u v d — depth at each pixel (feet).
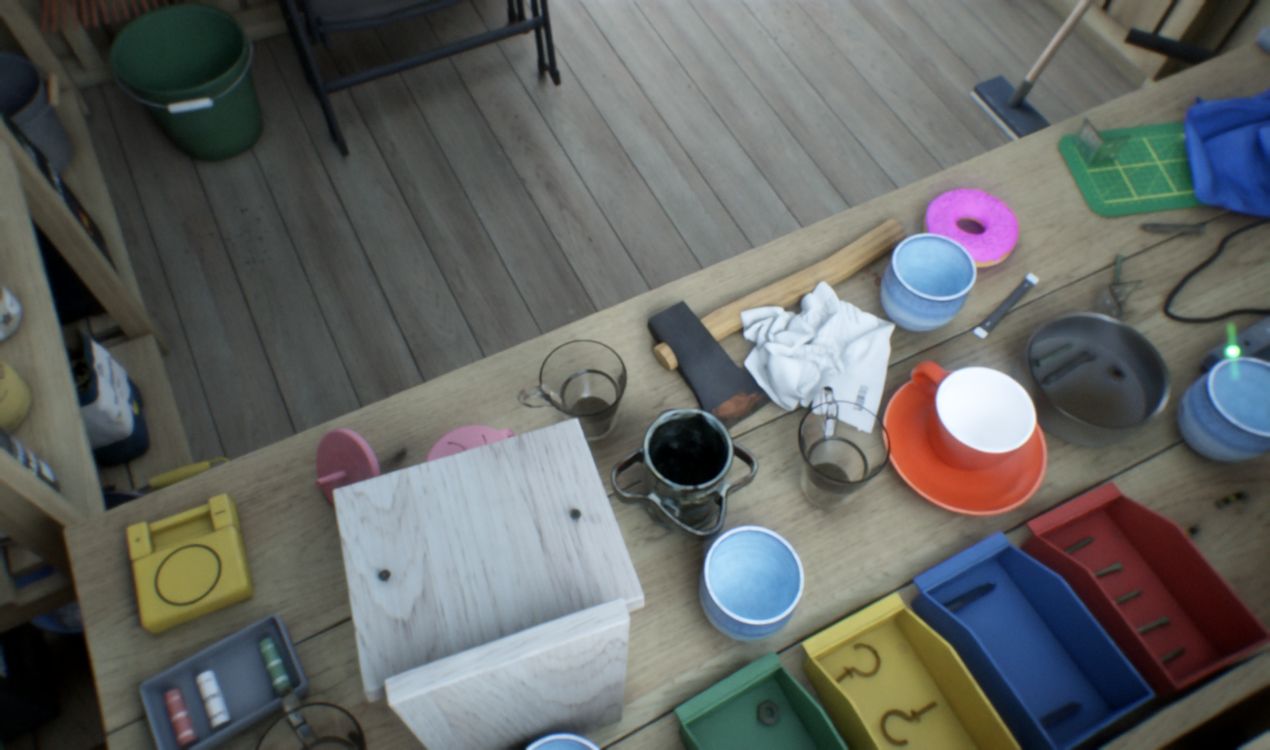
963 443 2.952
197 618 2.914
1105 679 2.797
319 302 7.054
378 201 7.565
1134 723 2.743
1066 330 3.469
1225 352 3.370
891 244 3.666
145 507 3.092
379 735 2.754
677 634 2.919
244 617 2.918
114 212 7.073
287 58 8.356
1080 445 3.293
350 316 6.997
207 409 6.576
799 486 3.183
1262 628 2.741
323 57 8.376
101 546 3.023
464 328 6.969
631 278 7.244
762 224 7.550
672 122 8.100
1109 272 3.679
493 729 2.324
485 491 2.281
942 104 8.277
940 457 3.144
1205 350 3.506
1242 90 4.200
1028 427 3.003
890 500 3.167
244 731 2.754
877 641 2.917
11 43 7.799
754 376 3.331
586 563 2.153
